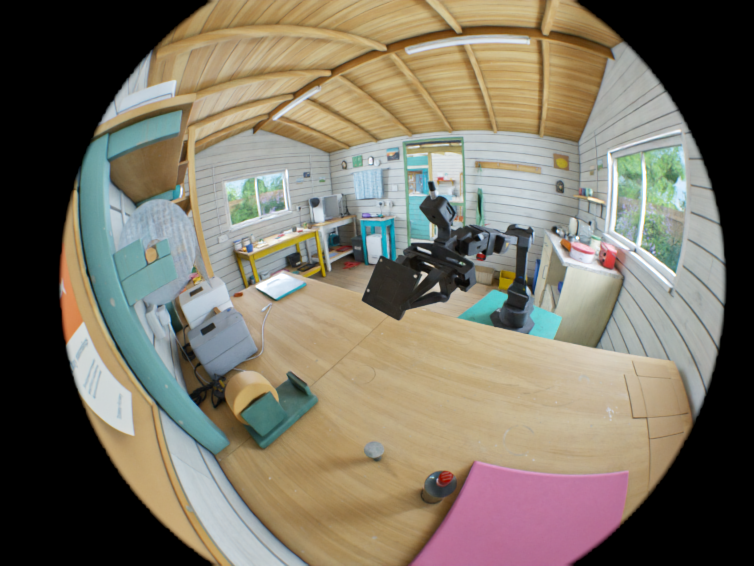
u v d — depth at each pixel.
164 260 0.172
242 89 0.833
